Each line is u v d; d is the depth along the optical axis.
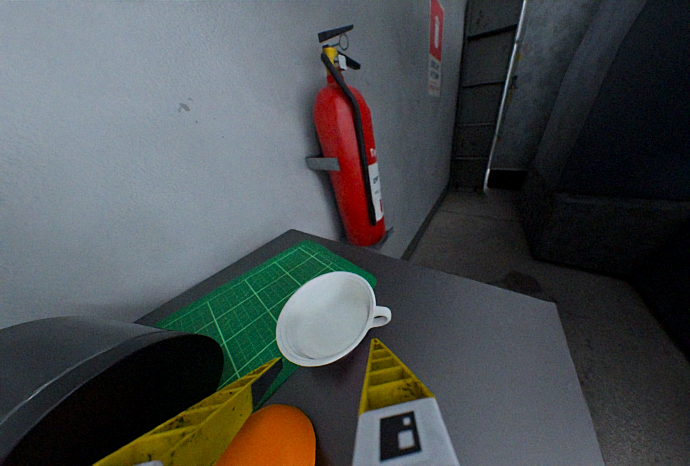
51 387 0.098
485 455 0.126
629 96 0.838
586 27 1.637
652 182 0.950
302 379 0.173
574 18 1.640
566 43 1.732
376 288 0.259
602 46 0.933
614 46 0.820
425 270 0.282
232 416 0.089
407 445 0.055
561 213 1.099
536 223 1.354
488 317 0.210
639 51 0.766
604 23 1.010
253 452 0.106
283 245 0.374
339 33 0.381
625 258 1.074
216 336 0.214
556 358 0.171
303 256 0.333
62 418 0.093
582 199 1.054
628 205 0.955
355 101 0.369
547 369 0.165
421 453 0.052
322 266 0.306
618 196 1.051
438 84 1.364
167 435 0.073
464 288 0.247
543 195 1.327
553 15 1.682
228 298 0.262
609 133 0.926
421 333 0.201
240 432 0.114
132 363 0.116
